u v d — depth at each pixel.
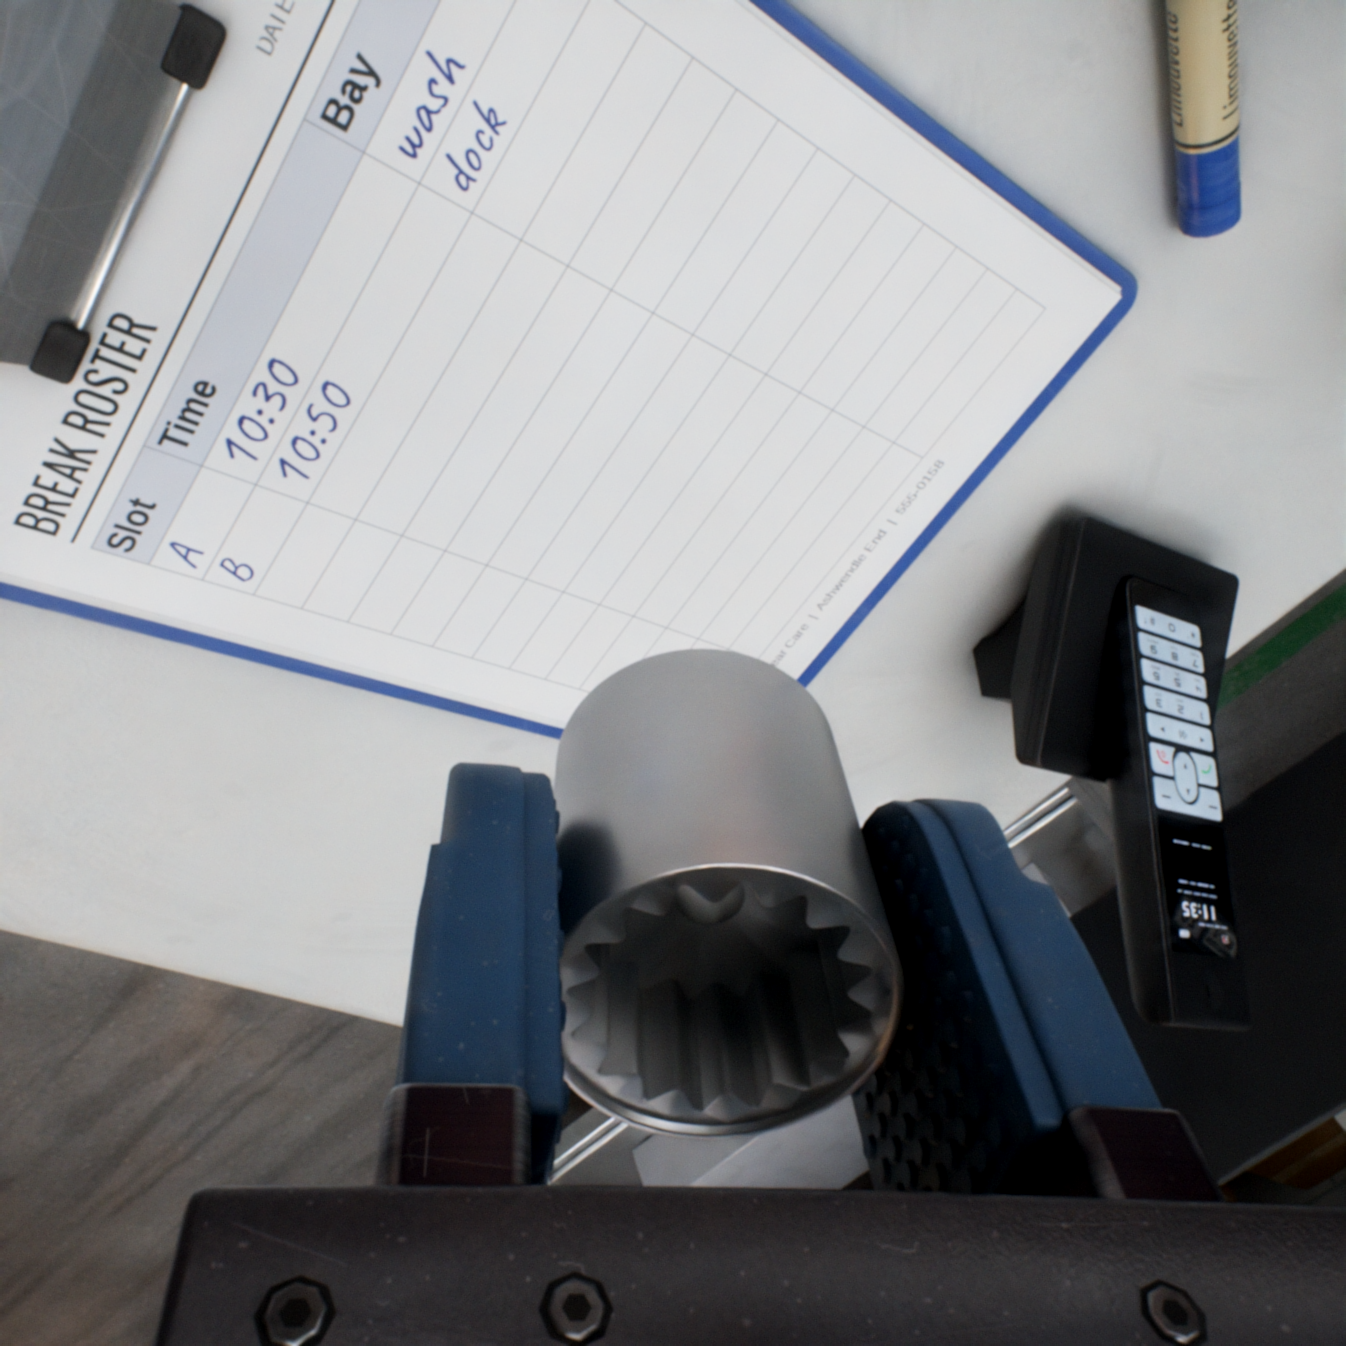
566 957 0.136
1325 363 0.463
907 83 0.339
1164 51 0.359
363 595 0.381
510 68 0.298
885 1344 0.089
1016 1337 0.091
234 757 0.412
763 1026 0.154
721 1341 0.087
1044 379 0.416
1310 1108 0.870
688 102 0.317
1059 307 0.398
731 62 0.315
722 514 0.407
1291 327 0.445
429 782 0.449
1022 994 0.125
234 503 0.347
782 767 0.148
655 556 0.409
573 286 0.338
